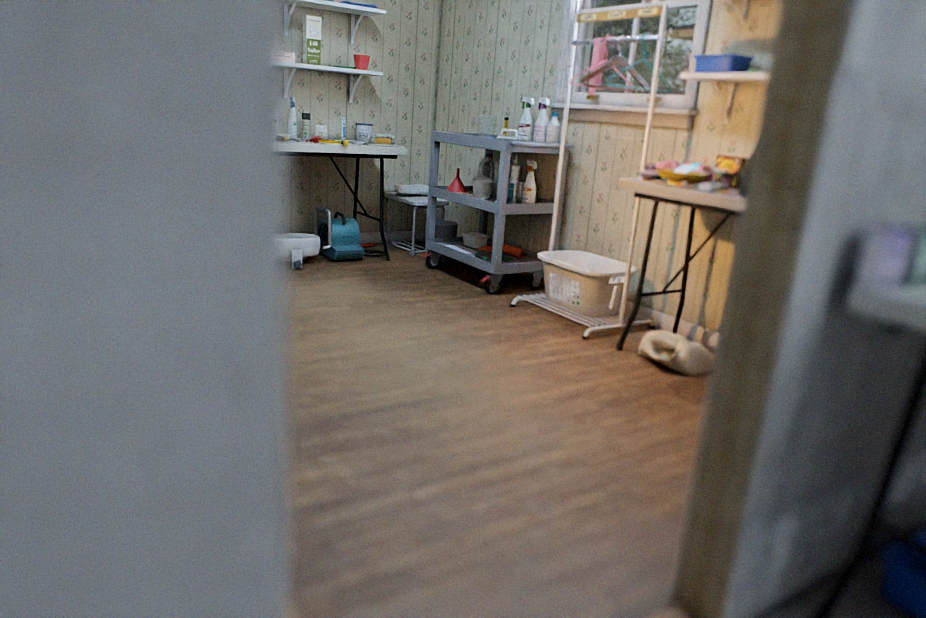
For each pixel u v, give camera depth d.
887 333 1.433
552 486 1.916
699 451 1.391
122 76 0.549
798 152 1.156
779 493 1.359
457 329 3.232
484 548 1.620
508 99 4.357
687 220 3.296
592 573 1.560
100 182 0.560
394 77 4.846
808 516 1.459
